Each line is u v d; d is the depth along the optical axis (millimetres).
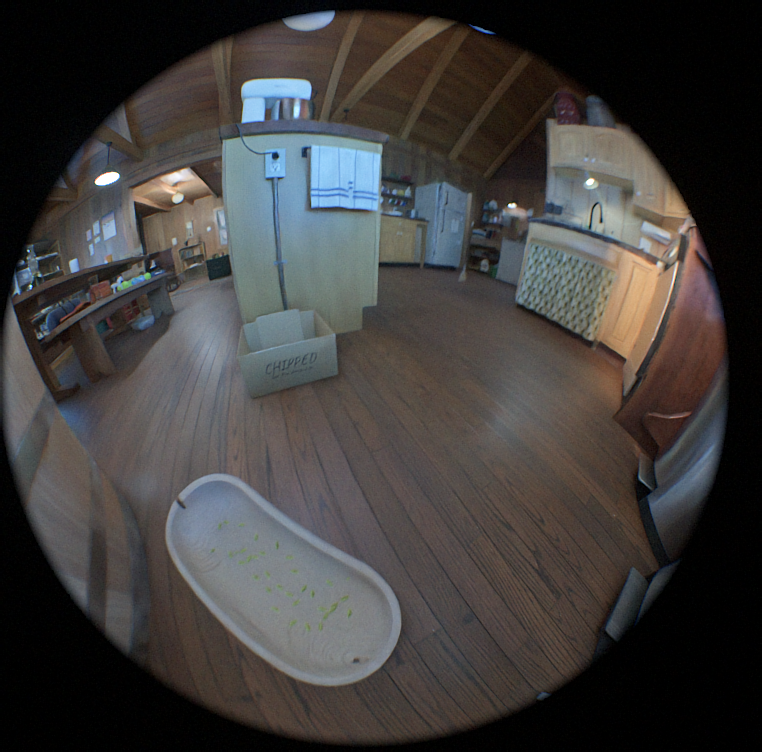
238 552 243
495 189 3135
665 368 220
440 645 133
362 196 585
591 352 1011
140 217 2374
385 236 2804
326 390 631
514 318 1367
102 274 792
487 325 1159
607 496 257
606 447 380
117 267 920
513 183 2643
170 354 832
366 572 200
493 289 2403
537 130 1300
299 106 332
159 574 155
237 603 158
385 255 3002
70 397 452
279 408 562
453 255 3317
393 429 513
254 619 144
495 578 212
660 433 229
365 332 976
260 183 463
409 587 227
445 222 2816
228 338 948
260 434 483
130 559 123
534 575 192
